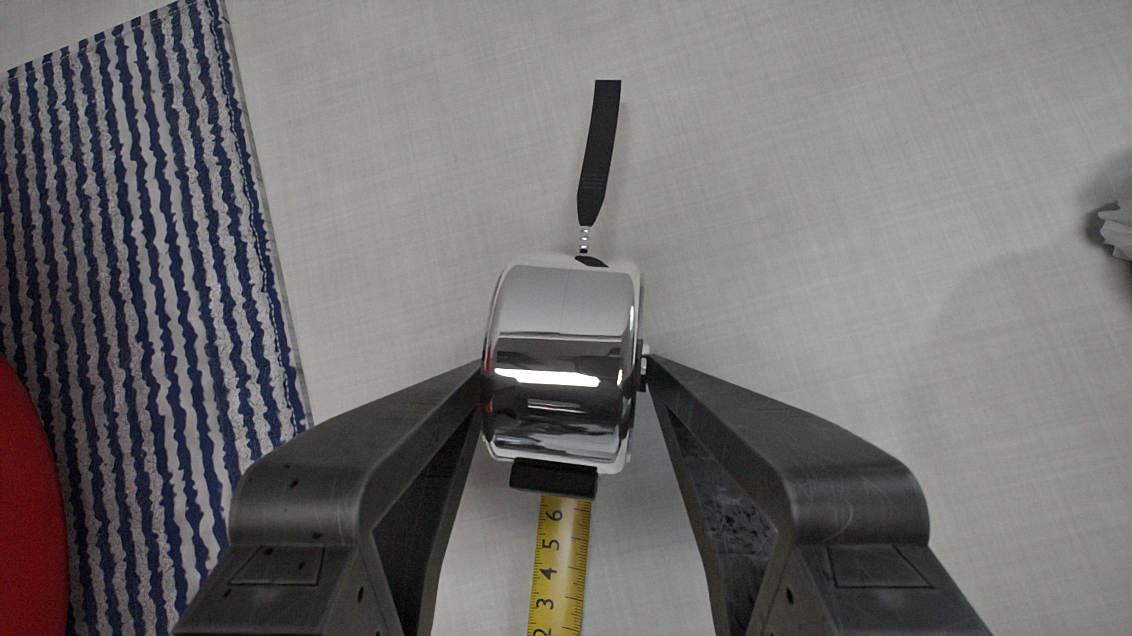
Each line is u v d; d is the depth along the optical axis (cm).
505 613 17.5
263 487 7.1
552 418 11.8
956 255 17.6
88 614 19.1
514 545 17.9
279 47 22.8
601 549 17.5
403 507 10.8
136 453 19.9
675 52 20.3
